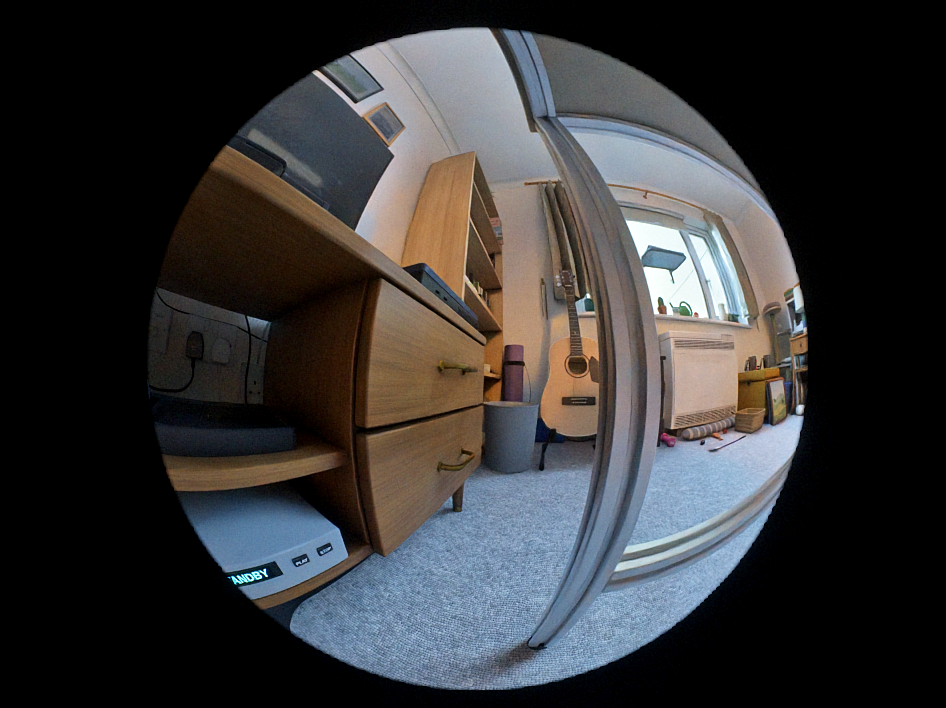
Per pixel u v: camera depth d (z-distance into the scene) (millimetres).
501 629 95
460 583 201
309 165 175
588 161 108
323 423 175
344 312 182
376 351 174
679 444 695
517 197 1562
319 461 126
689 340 855
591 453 885
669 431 918
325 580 69
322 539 91
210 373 149
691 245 1066
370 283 179
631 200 1200
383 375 183
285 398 217
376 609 103
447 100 625
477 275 1243
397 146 597
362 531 145
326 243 115
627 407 87
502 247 1531
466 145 1135
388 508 165
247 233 63
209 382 145
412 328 230
